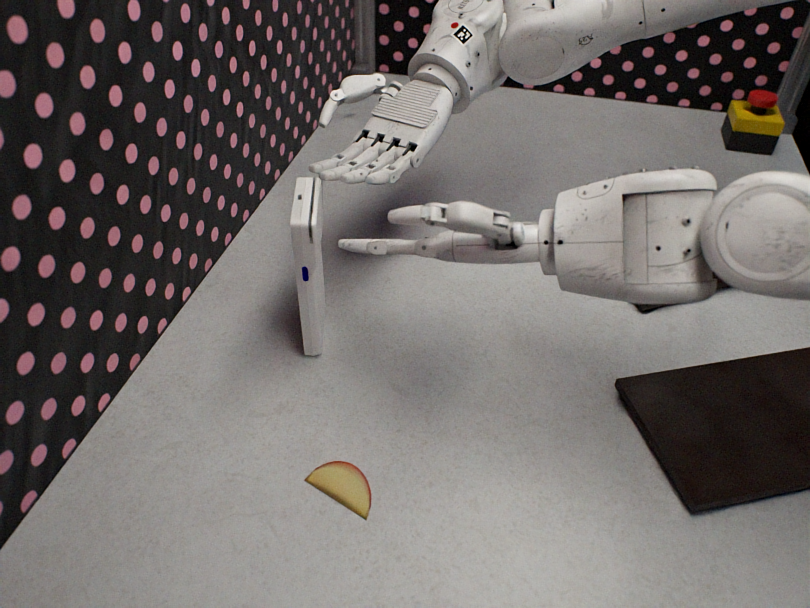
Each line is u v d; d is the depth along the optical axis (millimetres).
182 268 711
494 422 613
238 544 517
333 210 876
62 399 552
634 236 492
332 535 524
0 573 495
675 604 489
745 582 503
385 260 796
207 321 708
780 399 619
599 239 500
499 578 501
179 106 652
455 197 907
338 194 906
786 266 438
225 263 785
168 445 586
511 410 625
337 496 548
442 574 502
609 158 1000
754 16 1029
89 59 515
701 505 533
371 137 686
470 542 522
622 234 492
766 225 441
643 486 565
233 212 810
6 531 513
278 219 857
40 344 515
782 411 608
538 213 881
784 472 557
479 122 1082
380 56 1210
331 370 658
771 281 443
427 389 642
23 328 494
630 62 1115
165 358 666
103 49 529
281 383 644
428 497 552
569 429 609
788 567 512
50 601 480
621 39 698
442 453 586
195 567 502
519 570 506
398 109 688
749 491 542
